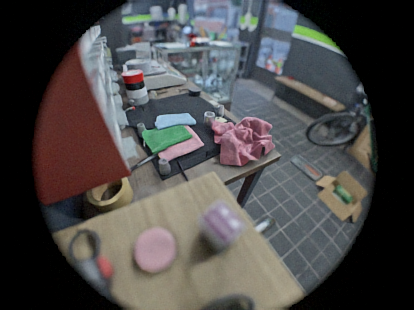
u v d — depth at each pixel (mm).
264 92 3133
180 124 572
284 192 1432
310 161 1747
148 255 168
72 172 200
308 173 1611
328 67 1975
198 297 151
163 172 424
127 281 156
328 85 2084
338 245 1063
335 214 1268
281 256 1035
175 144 500
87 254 170
